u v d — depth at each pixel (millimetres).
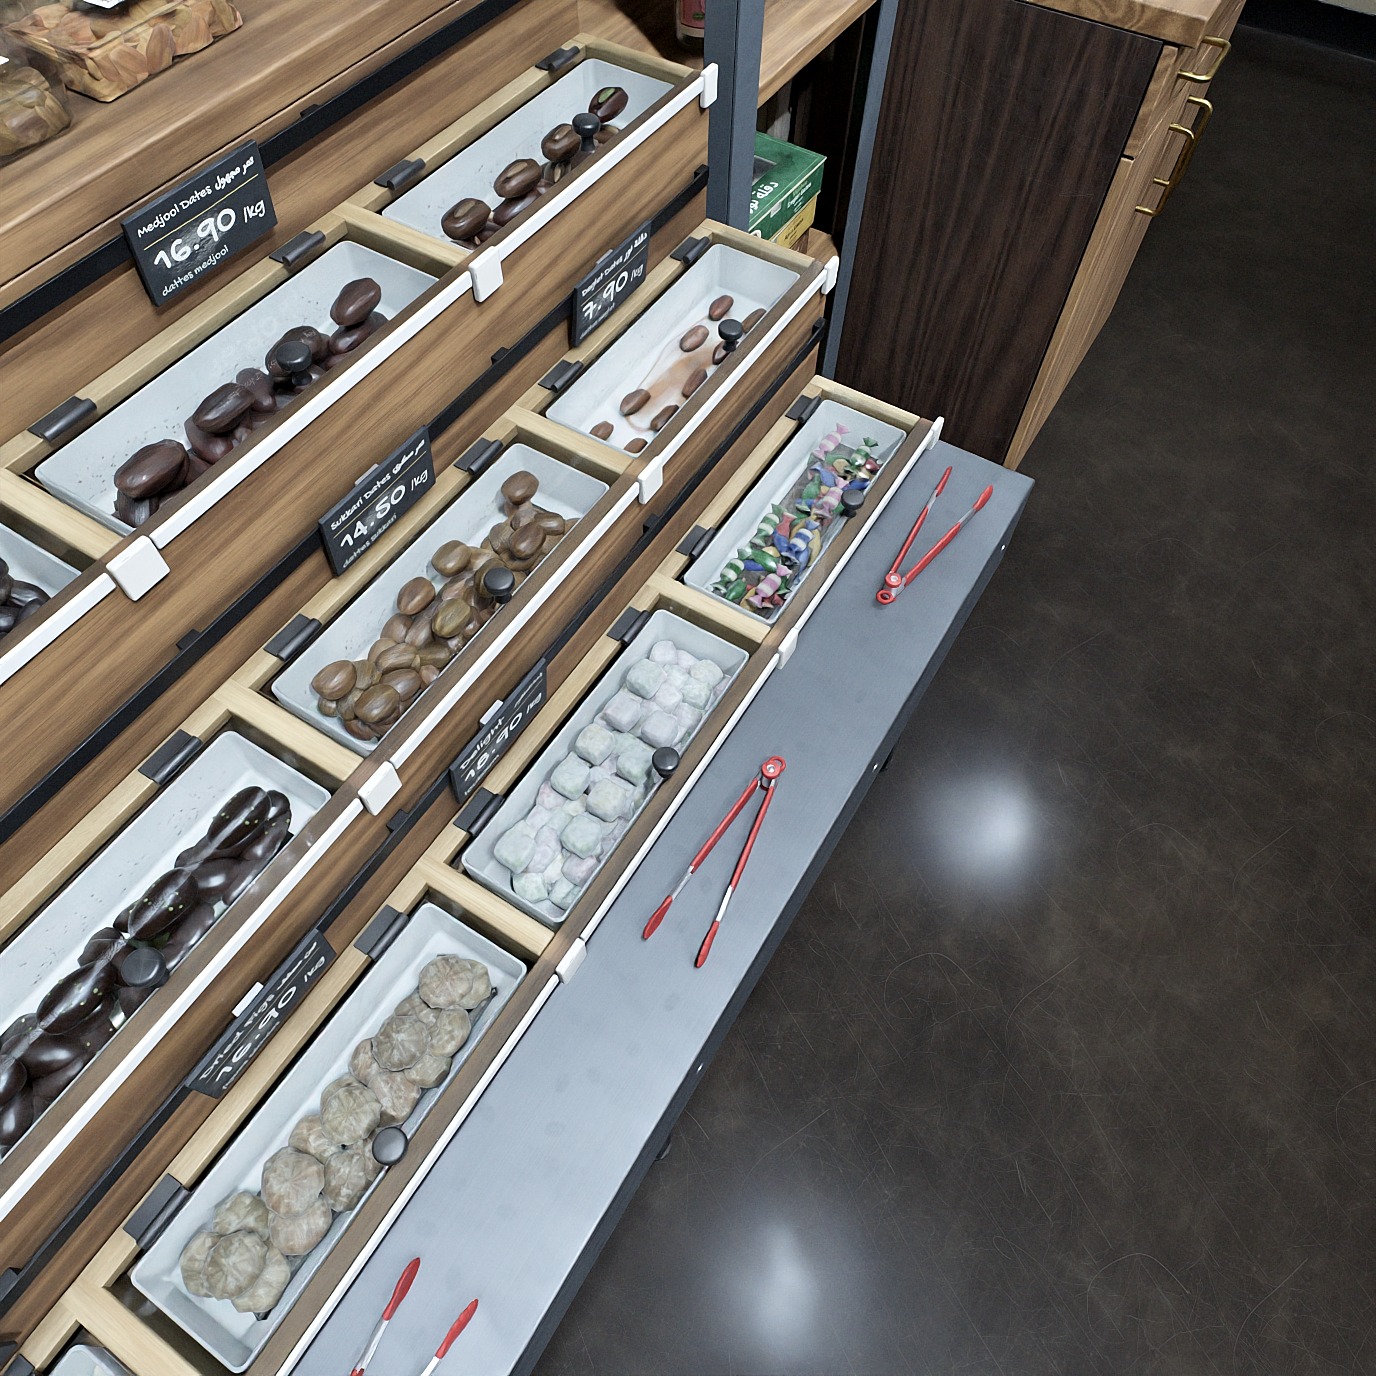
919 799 1615
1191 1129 1354
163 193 693
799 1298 1243
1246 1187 1317
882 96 1433
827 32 1149
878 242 1606
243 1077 729
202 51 731
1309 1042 1418
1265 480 2007
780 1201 1301
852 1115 1358
